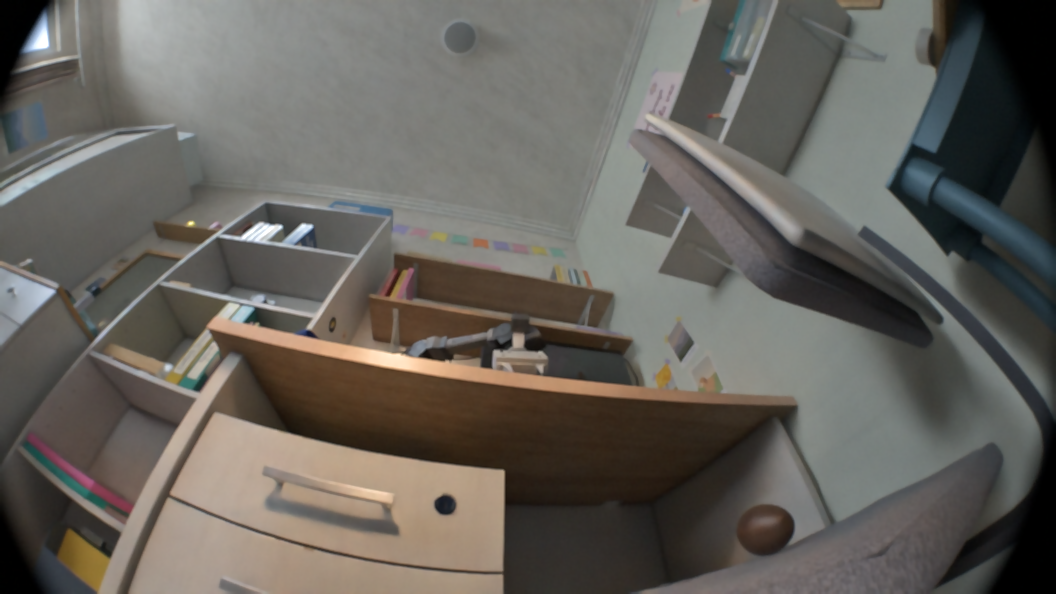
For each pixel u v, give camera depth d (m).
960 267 0.222
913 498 0.083
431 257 1.357
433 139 1.859
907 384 0.294
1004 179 0.126
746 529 0.248
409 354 0.911
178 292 0.744
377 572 0.240
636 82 1.506
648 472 0.638
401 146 1.876
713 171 0.223
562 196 2.126
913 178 0.163
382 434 0.501
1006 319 0.146
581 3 1.349
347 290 1.008
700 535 0.597
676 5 1.079
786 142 0.552
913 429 0.267
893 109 0.309
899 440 0.285
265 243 1.021
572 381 0.437
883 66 0.305
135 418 0.588
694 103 0.761
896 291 0.166
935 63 0.111
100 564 0.209
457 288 1.371
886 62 0.296
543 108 1.752
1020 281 0.110
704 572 0.540
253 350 0.367
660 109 1.232
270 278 1.125
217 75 1.391
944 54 0.095
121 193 0.994
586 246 2.022
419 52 1.513
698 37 0.640
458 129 1.826
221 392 0.325
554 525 0.725
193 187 1.771
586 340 1.161
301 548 0.234
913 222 0.302
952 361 0.225
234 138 1.696
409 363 0.396
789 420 0.517
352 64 1.517
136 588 0.124
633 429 0.496
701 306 0.880
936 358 0.252
